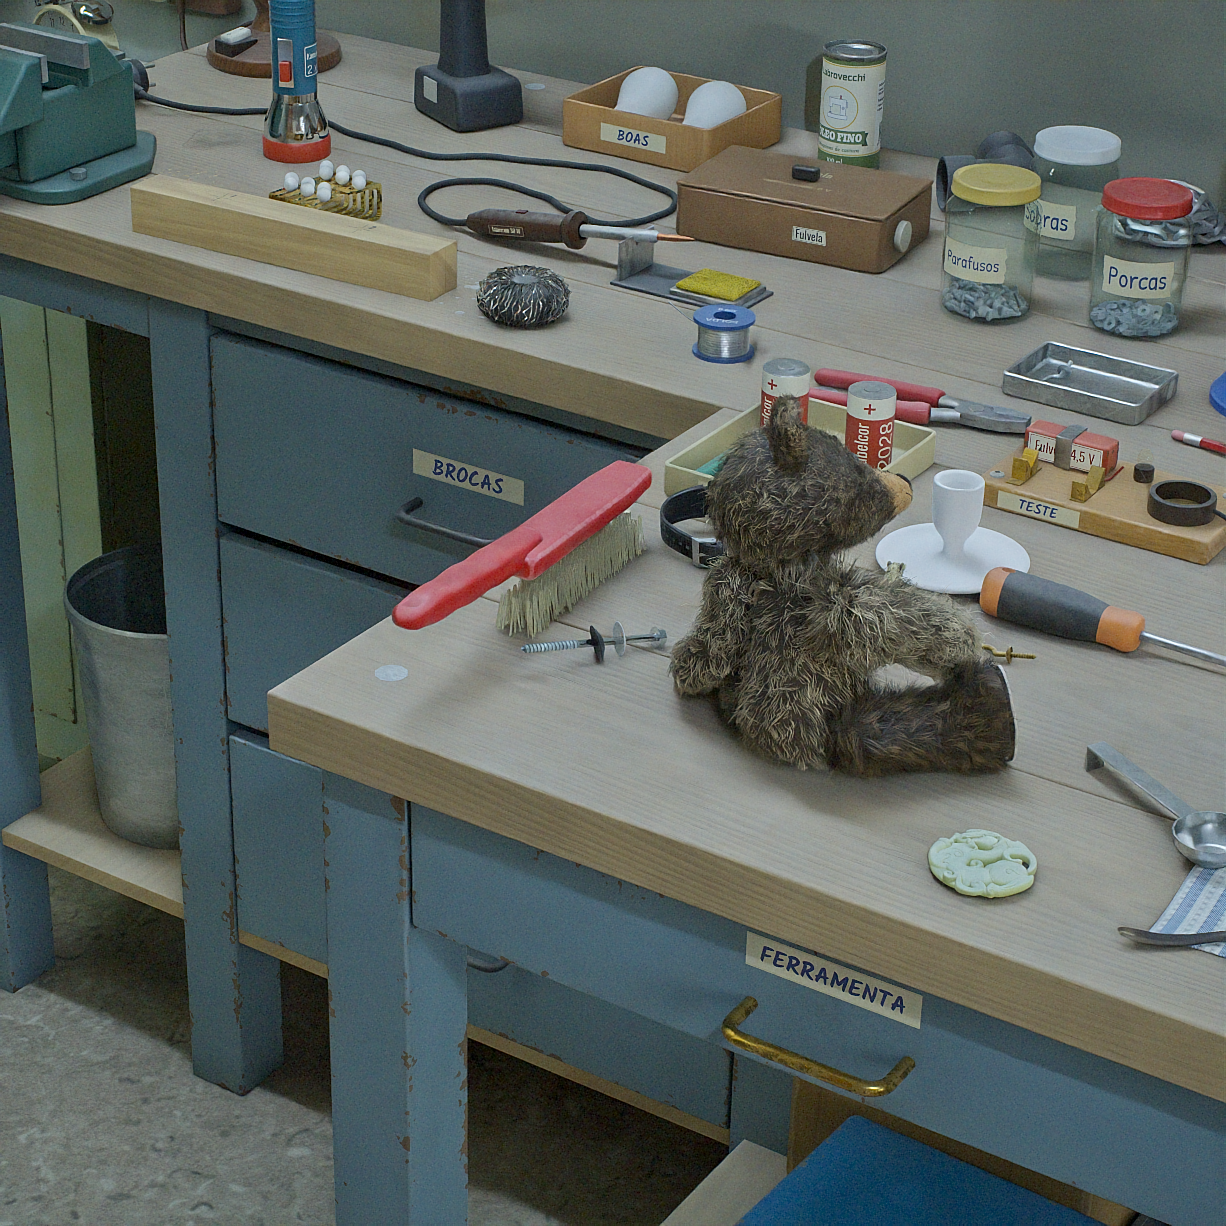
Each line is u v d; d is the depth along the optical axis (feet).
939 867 4.903
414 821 5.513
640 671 5.564
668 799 5.132
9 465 8.747
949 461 6.499
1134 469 6.277
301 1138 8.830
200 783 8.530
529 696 5.464
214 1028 8.950
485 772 5.213
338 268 7.439
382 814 5.551
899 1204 6.835
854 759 5.137
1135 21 7.986
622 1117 8.959
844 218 7.545
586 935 5.372
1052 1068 4.869
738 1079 7.758
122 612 9.272
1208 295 7.497
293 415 7.726
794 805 5.122
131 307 7.931
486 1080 9.116
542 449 7.281
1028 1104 4.930
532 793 5.166
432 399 7.429
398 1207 5.993
